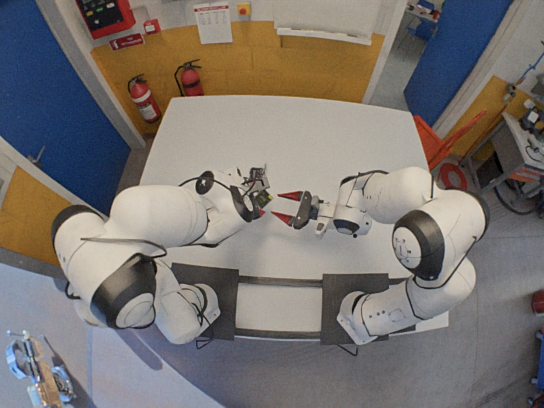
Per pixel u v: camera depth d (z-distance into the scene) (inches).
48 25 29.72
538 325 54.38
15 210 30.17
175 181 44.14
